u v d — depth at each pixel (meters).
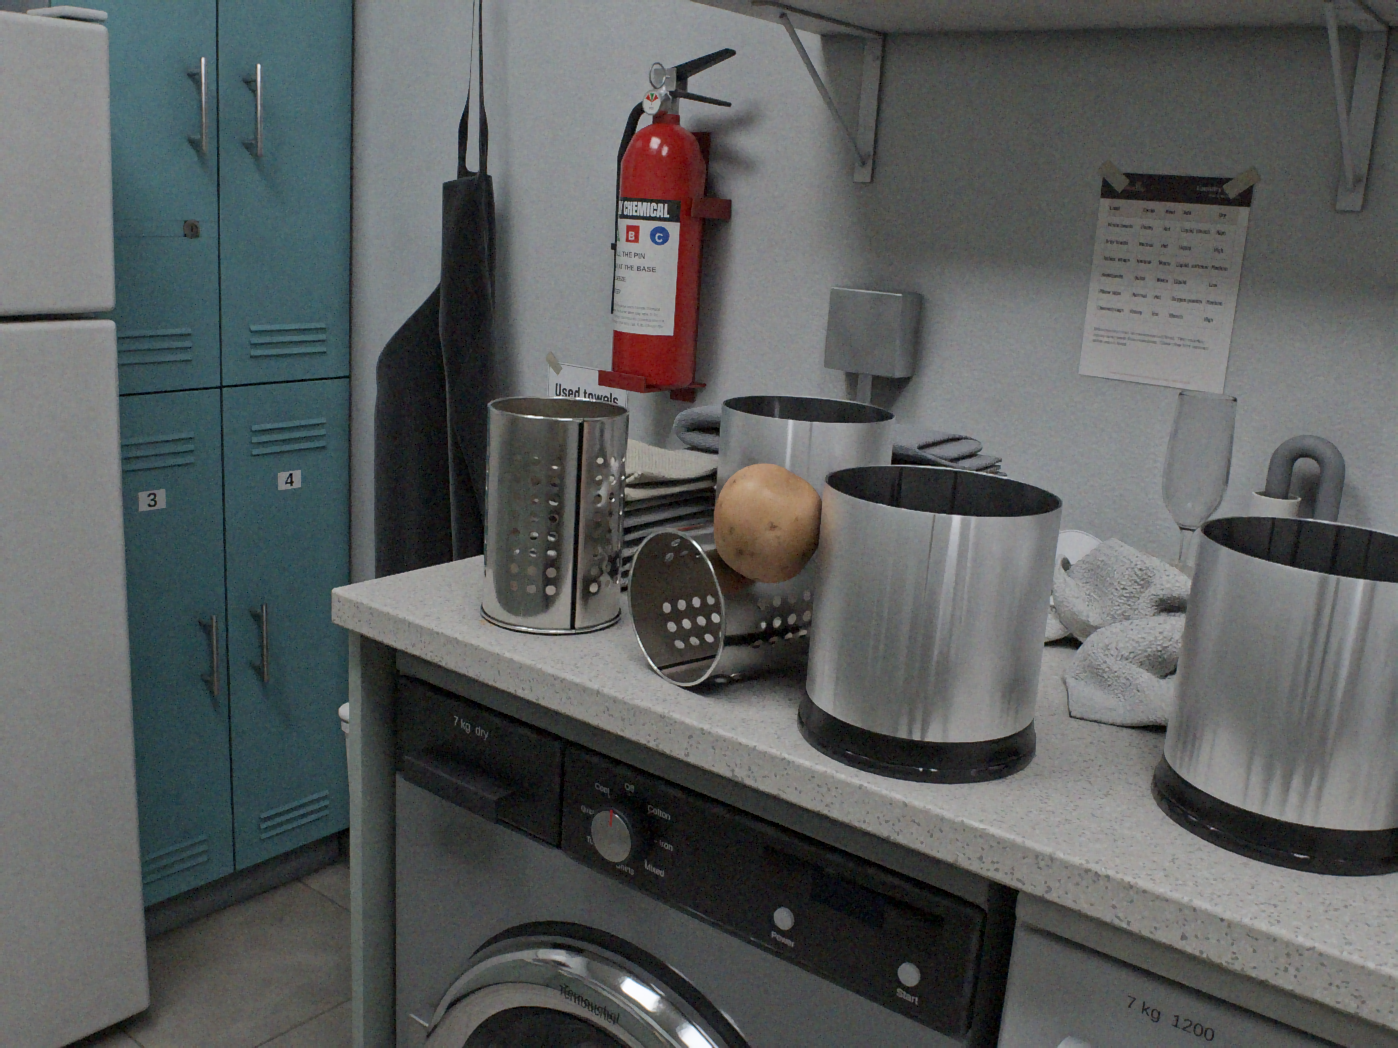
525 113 1.897
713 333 1.745
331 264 2.155
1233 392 1.338
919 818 0.809
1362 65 1.210
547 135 1.877
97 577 1.724
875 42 1.525
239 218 2.003
